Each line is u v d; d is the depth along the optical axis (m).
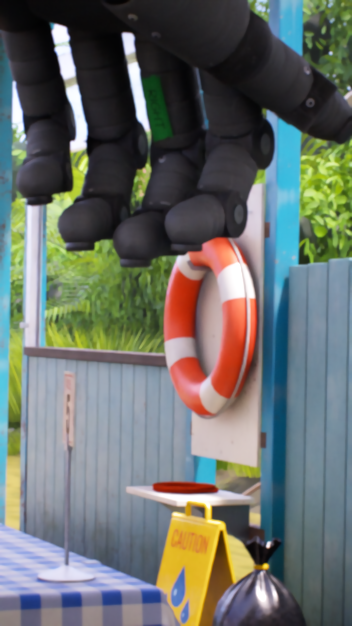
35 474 7.322
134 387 6.231
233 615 4.512
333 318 4.862
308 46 29.129
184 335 5.581
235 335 5.146
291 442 5.099
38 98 0.506
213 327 5.529
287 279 5.150
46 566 2.179
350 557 4.742
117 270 21.825
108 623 1.980
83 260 24.291
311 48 29.595
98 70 0.503
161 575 4.934
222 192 0.490
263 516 5.179
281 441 5.144
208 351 5.563
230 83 0.464
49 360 7.169
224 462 15.286
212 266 5.286
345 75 28.164
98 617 1.977
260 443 5.205
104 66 0.503
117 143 0.513
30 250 7.399
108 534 6.460
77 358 6.759
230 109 0.493
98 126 0.511
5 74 7.973
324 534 4.890
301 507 5.029
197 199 0.483
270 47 0.461
